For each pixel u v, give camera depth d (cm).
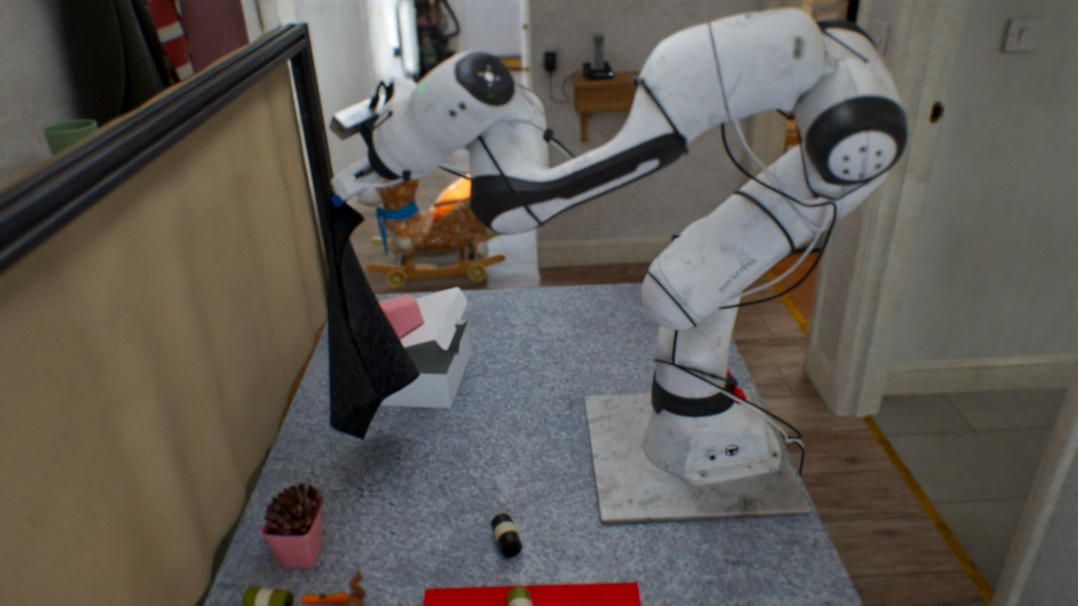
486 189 86.5
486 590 103.9
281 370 143.5
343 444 133.3
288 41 139.8
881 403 255.3
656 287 102.6
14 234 64.3
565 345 159.5
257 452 128.8
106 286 84.9
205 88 102.4
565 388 145.8
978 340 251.7
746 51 79.6
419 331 139.6
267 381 133.2
